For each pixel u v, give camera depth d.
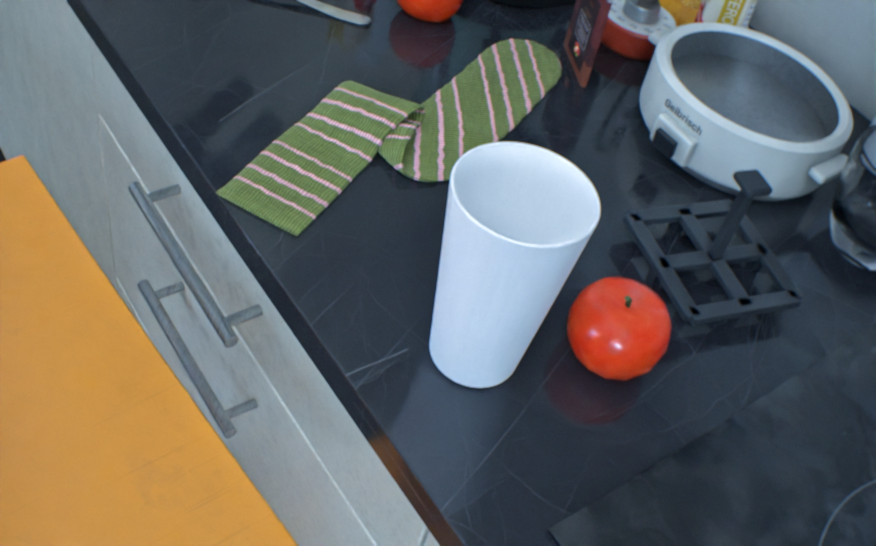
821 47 0.816
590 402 0.555
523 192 0.513
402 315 0.587
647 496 0.510
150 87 0.720
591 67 0.755
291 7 0.812
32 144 1.411
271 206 0.637
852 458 0.537
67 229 0.696
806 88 0.737
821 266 0.655
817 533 0.500
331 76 0.747
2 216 0.700
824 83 0.716
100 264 1.227
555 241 0.514
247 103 0.715
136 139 0.861
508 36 0.813
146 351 0.628
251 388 0.805
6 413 0.586
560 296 0.610
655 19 0.801
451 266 0.490
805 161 0.654
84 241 1.277
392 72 0.758
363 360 0.562
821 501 0.515
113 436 0.583
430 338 0.564
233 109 0.709
